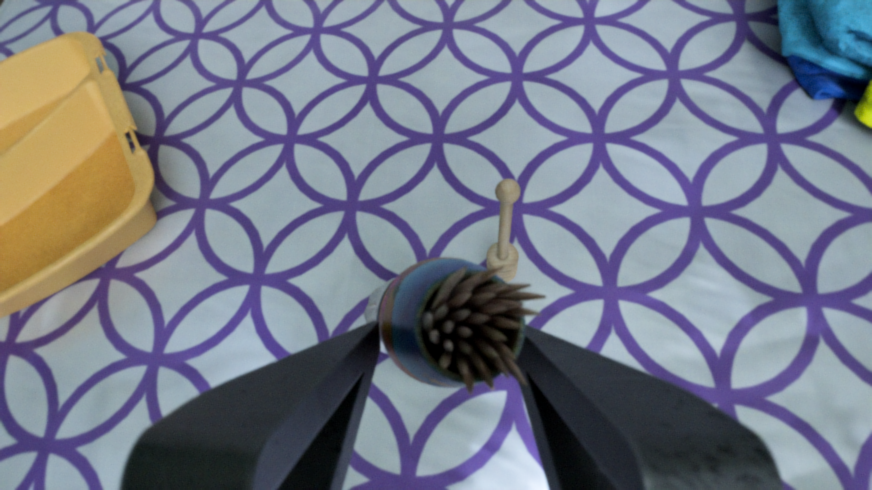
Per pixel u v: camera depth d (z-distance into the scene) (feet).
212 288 1.145
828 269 0.996
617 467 0.239
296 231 1.183
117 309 1.152
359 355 0.398
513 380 0.980
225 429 0.239
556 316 1.023
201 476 0.219
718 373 0.940
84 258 1.117
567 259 1.073
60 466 1.013
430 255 1.115
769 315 0.973
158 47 1.520
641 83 1.245
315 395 0.296
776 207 1.065
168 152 1.335
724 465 0.215
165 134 1.364
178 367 1.074
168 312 1.133
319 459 0.352
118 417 1.042
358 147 1.265
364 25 1.450
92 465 1.006
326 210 1.197
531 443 0.928
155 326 1.122
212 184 1.271
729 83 1.215
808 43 1.091
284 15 1.511
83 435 1.035
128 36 1.560
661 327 0.989
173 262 1.187
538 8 1.397
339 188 1.220
